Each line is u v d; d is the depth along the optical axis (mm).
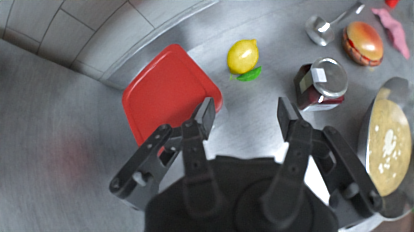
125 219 205
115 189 54
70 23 150
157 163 80
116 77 321
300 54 259
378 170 126
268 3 265
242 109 281
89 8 151
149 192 61
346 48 205
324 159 70
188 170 56
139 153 75
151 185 64
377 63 156
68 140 172
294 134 69
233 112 286
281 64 270
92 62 264
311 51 251
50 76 159
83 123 218
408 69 126
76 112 208
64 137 166
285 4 274
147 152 75
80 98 227
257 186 51
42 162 110
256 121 268
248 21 314
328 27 182
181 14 265
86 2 138
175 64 203
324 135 65
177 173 301
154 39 273
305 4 269
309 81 169
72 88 211
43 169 107
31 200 67
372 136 144
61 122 168
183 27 274
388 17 138
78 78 232
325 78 151
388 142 124
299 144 57
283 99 104
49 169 118
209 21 282
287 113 88
